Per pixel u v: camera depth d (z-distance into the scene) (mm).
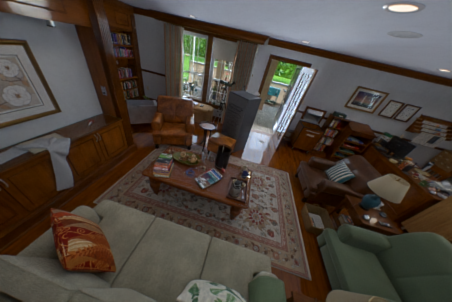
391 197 1704
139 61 4367
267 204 2502
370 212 1993
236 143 3357
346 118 3727
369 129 3734
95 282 920
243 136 3403
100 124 2168
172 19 3465
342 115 3710
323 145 4220
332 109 3907
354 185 2338
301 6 1184
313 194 2503
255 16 1828
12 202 1431
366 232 1687
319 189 2441
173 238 1381
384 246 1630
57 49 1683
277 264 1796
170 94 4588
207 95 4564
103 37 1788
